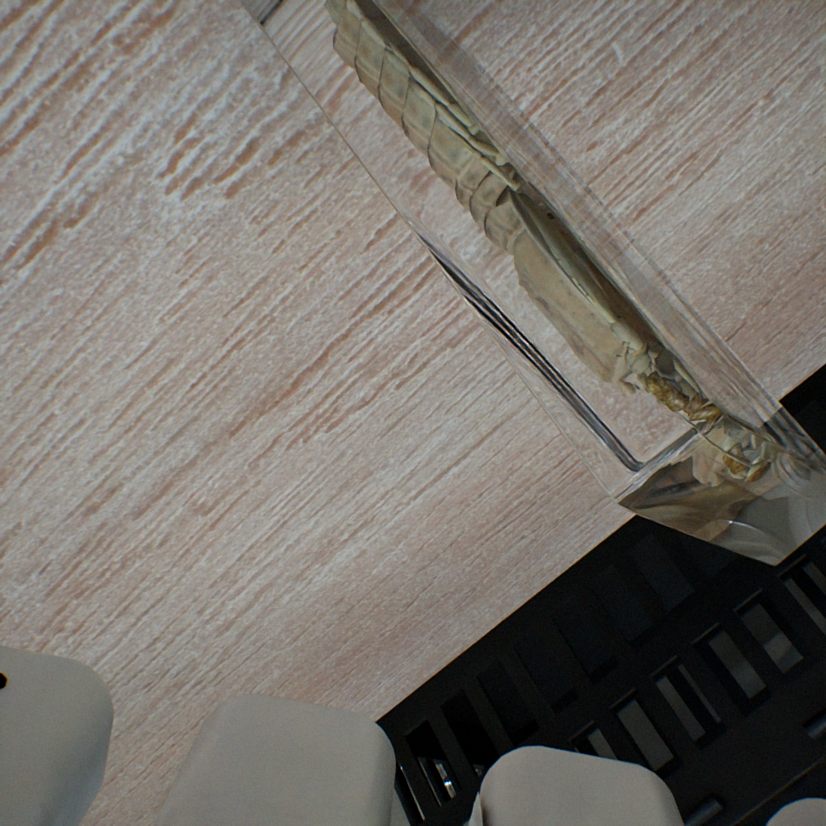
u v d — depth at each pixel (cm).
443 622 58.9
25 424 35.4
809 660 93.1
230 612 48.5
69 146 29.3
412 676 61.7
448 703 89.8
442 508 50.8
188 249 33.5
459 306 41.4
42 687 8.3
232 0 28.6
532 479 52.8
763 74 40.4
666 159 41.1
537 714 75.4
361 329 39.7
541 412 49.1
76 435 36.7
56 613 42.8
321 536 47.8
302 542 47.4
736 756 68.4
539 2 33.3
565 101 36.6
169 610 46.3
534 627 77.5
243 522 44.4
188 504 42.0
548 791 8.2
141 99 29.3
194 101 30.1
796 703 67.7
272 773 7.7
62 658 8.8
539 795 8.1
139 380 36.4
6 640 42.5
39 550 39.8
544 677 95.6
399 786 78.7
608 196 41.0
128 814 57.2
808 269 51.4
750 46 39.0
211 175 32.1
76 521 39.7
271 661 53.2
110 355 35.0
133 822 58.1
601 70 36.4
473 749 92.4
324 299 37.8
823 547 70.0
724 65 39.0
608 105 37.7
